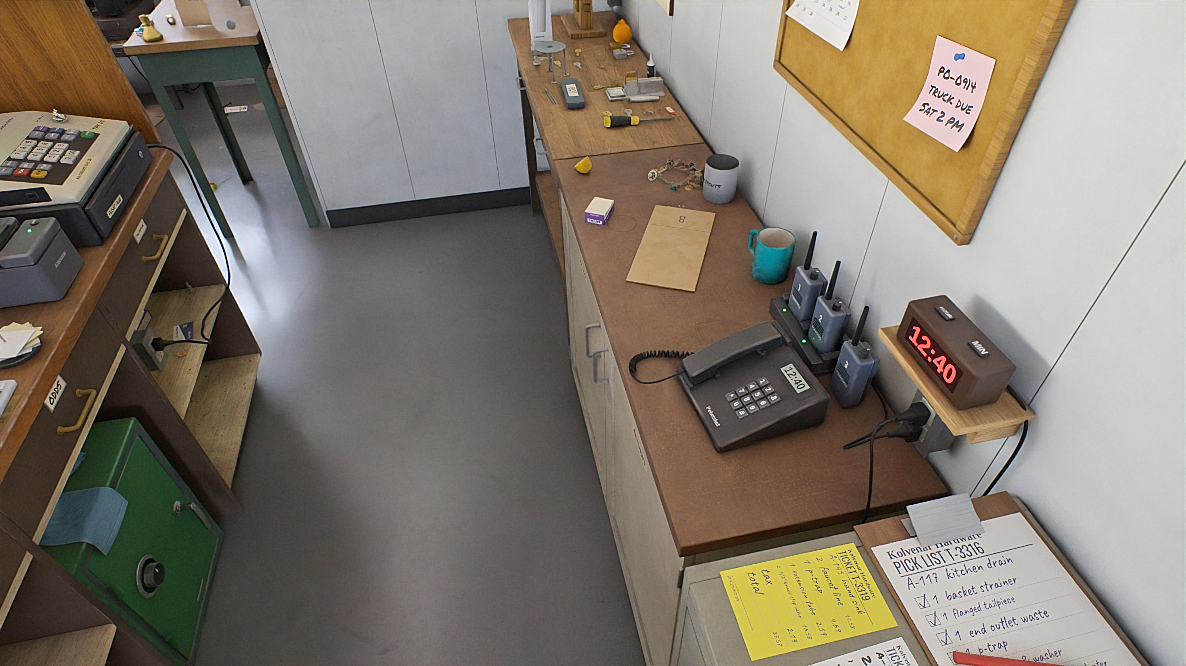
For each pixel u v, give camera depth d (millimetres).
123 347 1558
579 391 2237
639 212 1637
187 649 1704
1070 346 790
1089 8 701
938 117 924
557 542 1971
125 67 4250
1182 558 693
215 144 3839
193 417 2185
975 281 930
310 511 2056
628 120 1964
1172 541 701
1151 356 693
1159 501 709
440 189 3182
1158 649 737
